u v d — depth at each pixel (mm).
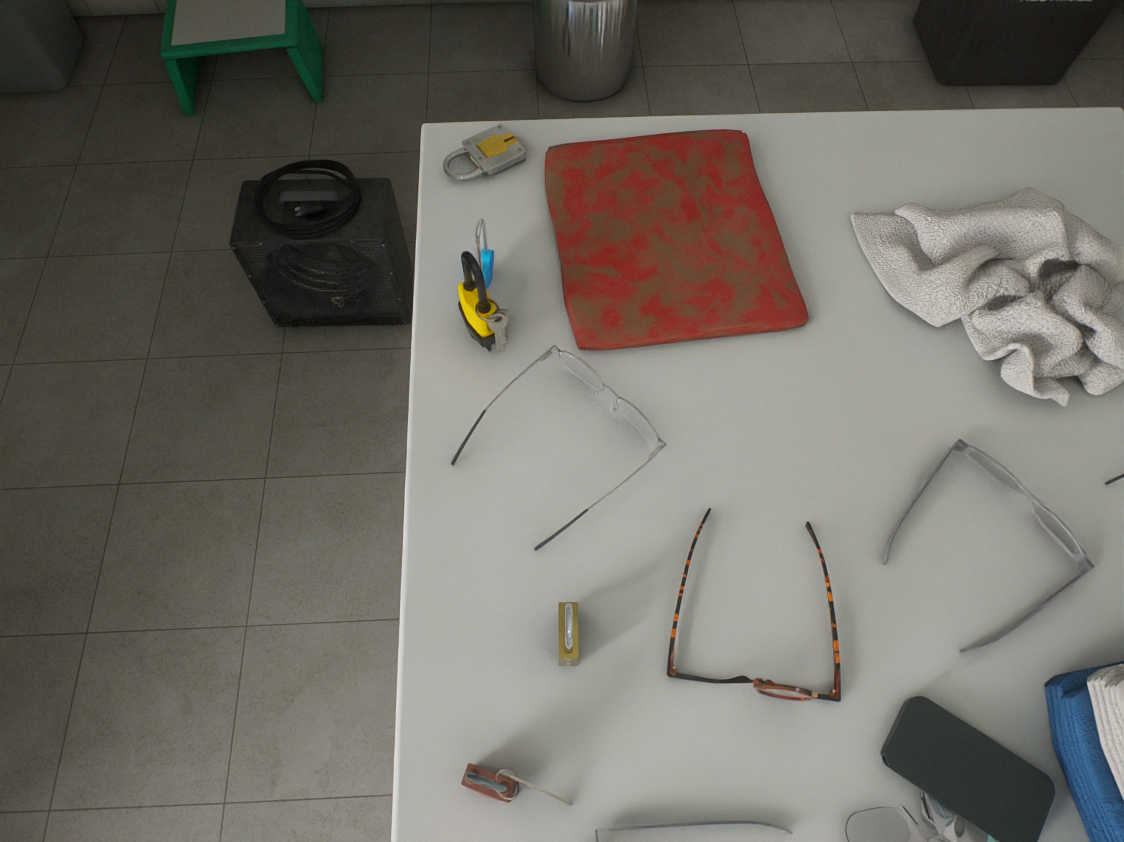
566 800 527
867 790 538
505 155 791
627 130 829
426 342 703
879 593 602
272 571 1474
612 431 664
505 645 581
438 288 731
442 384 684
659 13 2242
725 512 632
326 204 1467
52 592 1449
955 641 586
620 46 1944
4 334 1712
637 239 743
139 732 1339
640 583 604
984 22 1924
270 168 1947
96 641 1409
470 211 775
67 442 1592
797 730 556
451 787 536
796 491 641
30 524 1510
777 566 611
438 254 750
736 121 838
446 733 552
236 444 1595
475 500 634
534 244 757
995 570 611
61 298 1758
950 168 810
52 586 1454
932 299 702
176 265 1804
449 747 548
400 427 1617
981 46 1992
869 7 2268
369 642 1415
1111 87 2126
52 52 2010
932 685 571
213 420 1620
